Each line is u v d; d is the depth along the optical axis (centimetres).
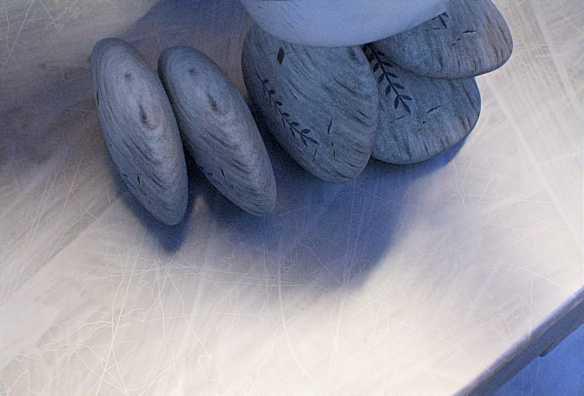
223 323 37.6
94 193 40.2
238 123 35.2
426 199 40.6
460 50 38.9
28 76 43.0
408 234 39.8
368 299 38.3
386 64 41.1
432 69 38.5
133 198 40.1
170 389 36.2
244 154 35.3
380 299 38.3
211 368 36.6
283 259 39.0
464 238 39.8
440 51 38.6
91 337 37.1
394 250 39.4
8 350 36.7
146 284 38.2
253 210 37.7
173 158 35.4
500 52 39.8
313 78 37.5
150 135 35.0
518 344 37.6
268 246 39.3
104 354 36.8
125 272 38.5
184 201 37.1
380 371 36.8
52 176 40.5
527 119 42.8
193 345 37.1
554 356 111.8
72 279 38.2
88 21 44.7
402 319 37.9
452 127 40.7
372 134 37.3
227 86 35.9
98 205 39.9
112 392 36.0
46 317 37.4
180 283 38.3
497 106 43.1
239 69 43.6
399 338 37.5
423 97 40.6
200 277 38.5
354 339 37.4
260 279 38.5
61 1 45.2
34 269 38.4
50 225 39.4
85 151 41.2
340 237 39.6
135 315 37.6
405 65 38.8
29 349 36.7
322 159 38.8
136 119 35.2
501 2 46.2
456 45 38.9
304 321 37.7
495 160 41.7
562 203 40.8
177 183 35.9
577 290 38.8
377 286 38.6
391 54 38.9
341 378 36.6
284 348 37.1
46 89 42.7
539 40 45.1
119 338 37.1
